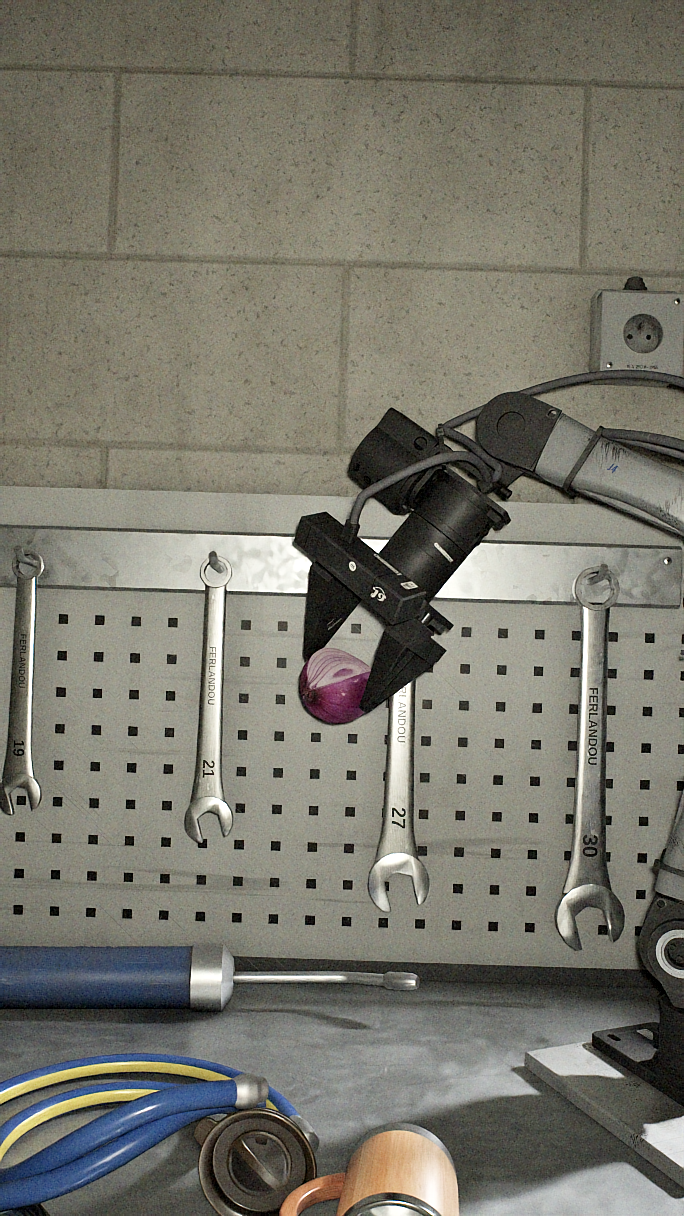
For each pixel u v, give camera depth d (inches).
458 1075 32.99
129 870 41.33
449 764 41.25
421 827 41.26
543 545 40.97
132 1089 30.25
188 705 41.30
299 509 41.26
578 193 42.03
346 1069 33.17
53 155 42.15
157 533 41.06
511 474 35.21
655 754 41.20
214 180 42.12
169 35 42.12
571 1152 28.43
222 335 42.13
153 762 41.32
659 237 42.01
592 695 39.57
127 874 41.96
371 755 41.26
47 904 41.35
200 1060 32.11
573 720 41.21
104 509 41.31
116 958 36.92
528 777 41.23
